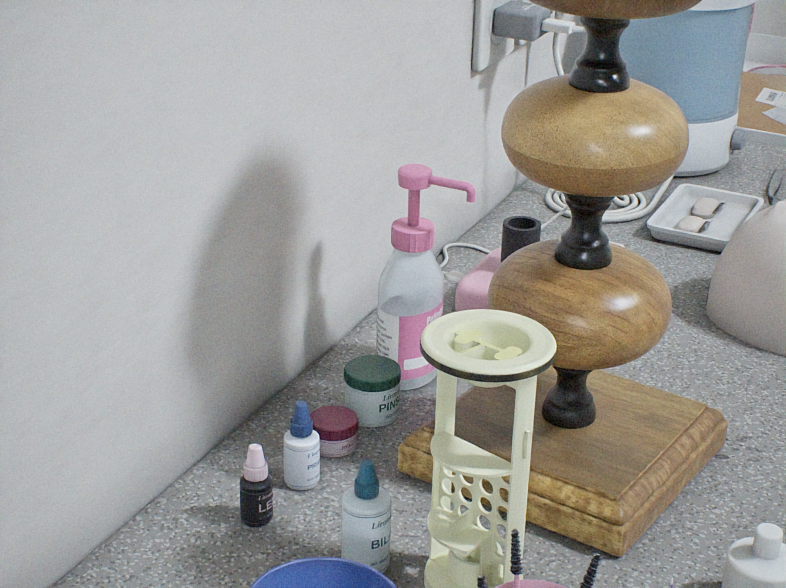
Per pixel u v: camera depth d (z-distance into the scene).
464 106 1.300
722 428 1.009
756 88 1.889
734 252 1.179
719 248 1.331
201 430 0.994
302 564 0.749
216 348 0.988
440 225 1.311
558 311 0.898
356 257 1.162
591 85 0.869
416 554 0.902
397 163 1.194
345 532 0.869
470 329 0.824
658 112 0.864
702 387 1.104
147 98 0.849
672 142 0.861
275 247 1.033
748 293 1.162
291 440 0.950
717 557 0.907
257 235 1.006
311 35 1.013
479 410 0.993
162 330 0.920
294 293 1.076
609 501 0.902
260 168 0.989
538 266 0.926
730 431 1.046
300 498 0.955
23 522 0.830
